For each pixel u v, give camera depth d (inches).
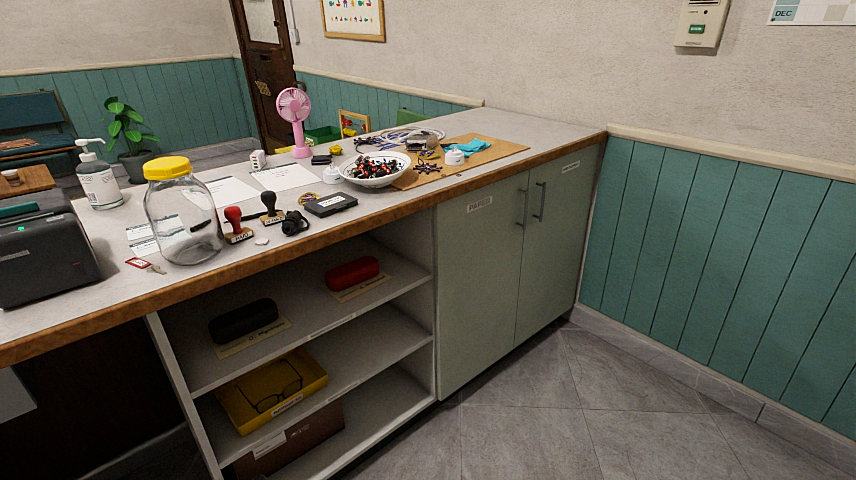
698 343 65.14
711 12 49.99
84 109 146.74
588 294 77.45
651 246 65.58
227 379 38.94
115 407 54.74
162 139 163.99
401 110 94.21
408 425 62.52
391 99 102.21
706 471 56.50
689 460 57.83
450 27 81.57
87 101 146.51
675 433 61.33
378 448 59.72
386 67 100.09
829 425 55.93
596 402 66.15
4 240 27.91
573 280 76.60
